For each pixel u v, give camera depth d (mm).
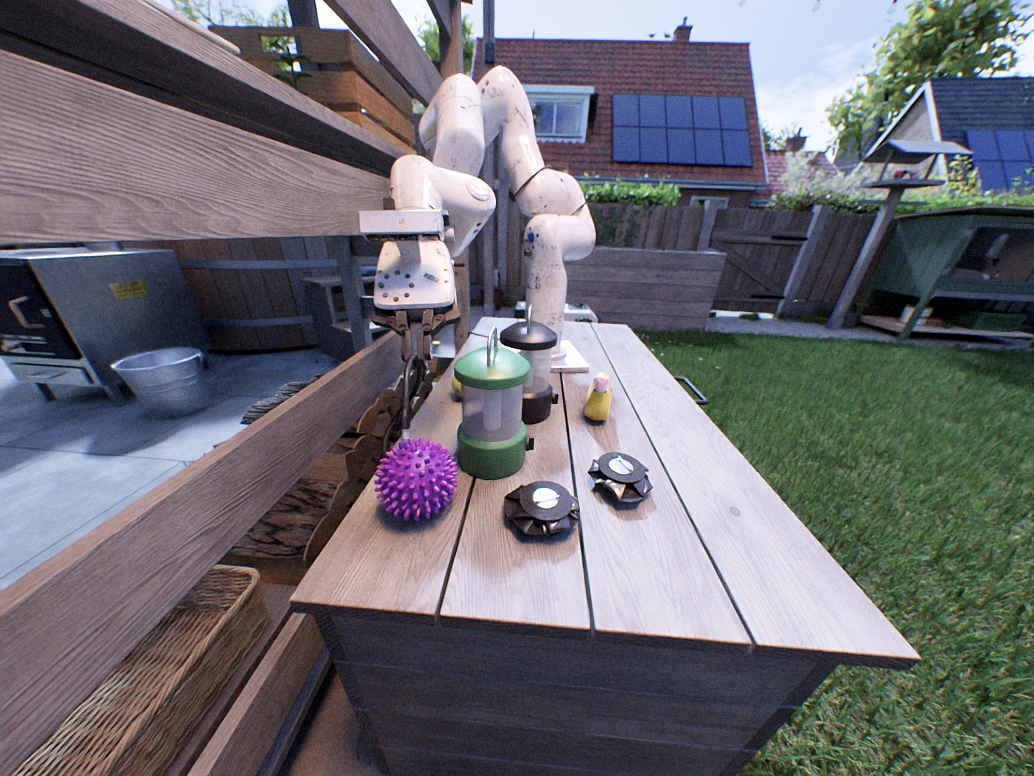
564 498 361
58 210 206
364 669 358
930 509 1064
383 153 665
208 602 615
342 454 756
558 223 668
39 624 209
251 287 1989
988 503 1144
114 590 247
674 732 375
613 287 2990
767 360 2353
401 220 360
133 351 1542
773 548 346
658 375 764
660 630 270
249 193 340
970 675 687
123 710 497
